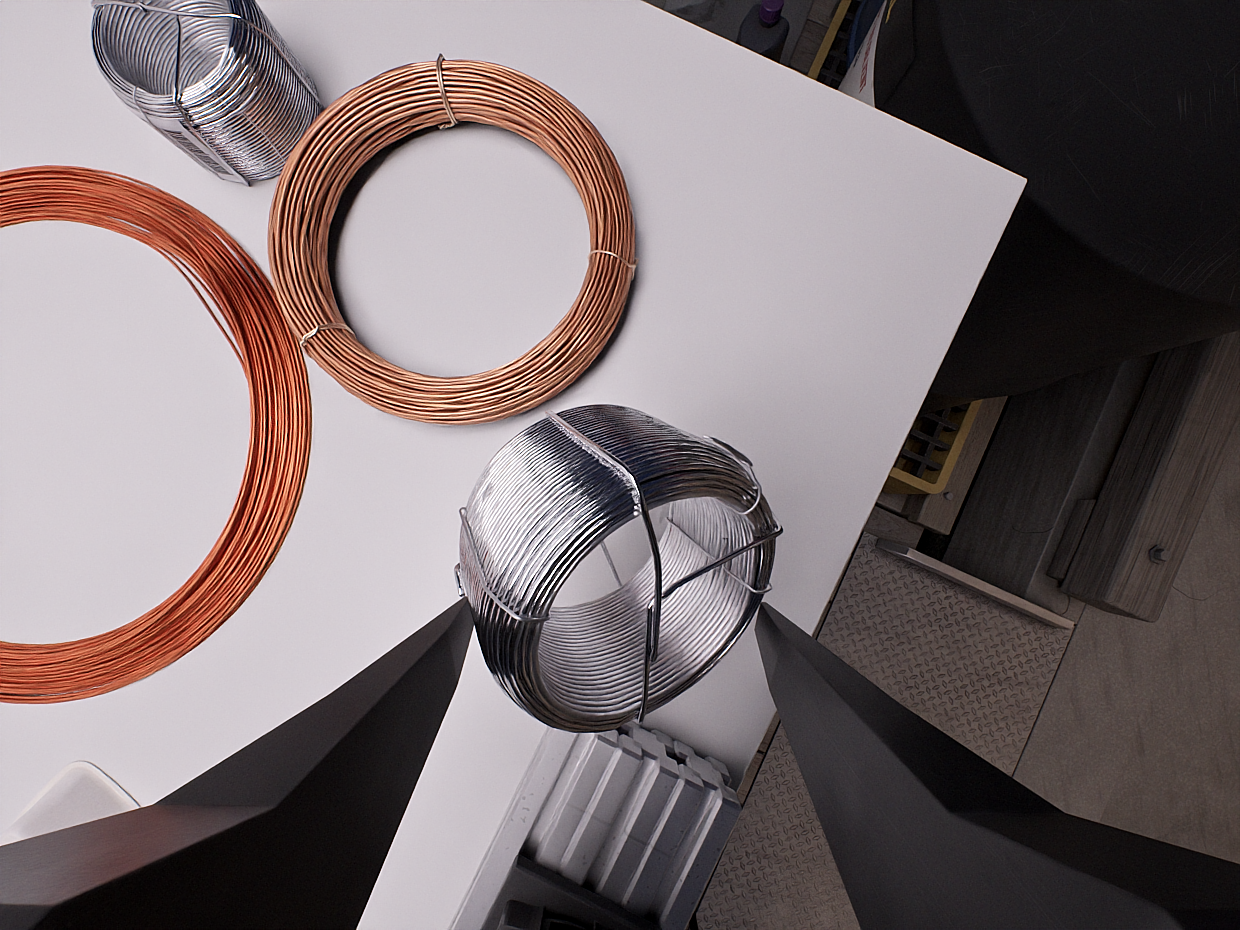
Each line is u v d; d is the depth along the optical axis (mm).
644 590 133
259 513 203
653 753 180
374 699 71
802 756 88
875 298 208
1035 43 284
